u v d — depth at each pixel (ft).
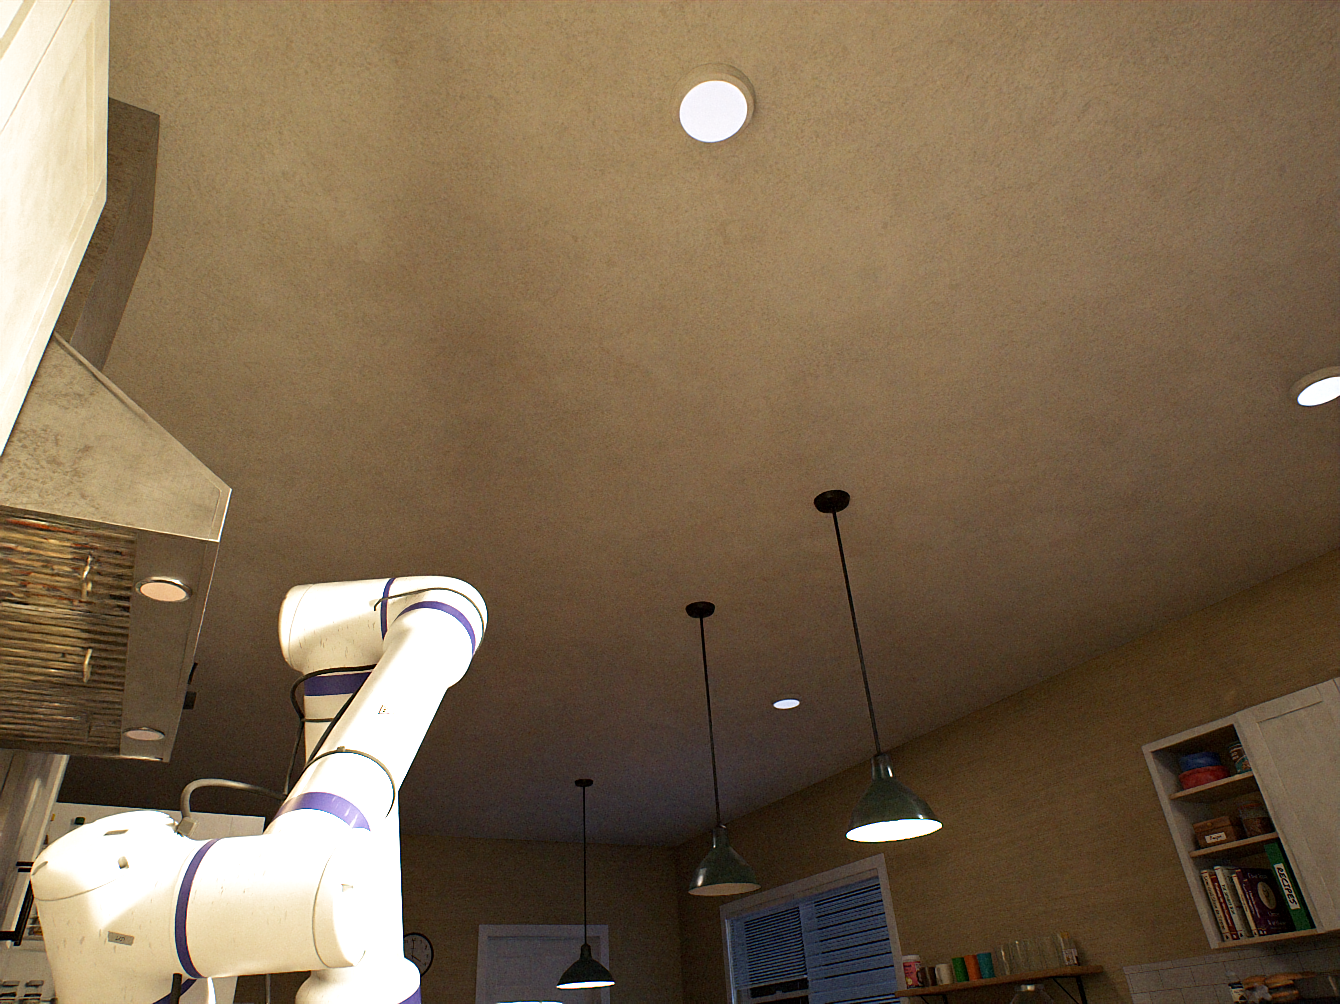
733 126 5.820
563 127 5.853
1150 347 8.101
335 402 8.046
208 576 3.667
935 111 5.923
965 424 8.928
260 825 11.125
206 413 8.064
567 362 7.786
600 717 15.626
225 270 6.687
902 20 5.386
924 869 16.914
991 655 14.284
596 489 9.510
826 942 18.887
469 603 3.956
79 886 2.122
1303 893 10.415
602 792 19.823
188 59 5.317
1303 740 10.713
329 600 3.971
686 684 14.533
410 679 3.249
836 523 9.796
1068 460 9.601
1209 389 8.689
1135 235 6.952
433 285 6.940
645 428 8.657
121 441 3.461
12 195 2.757
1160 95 5.926
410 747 2.995
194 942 2.148
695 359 7.856
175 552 3.516
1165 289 7.479
